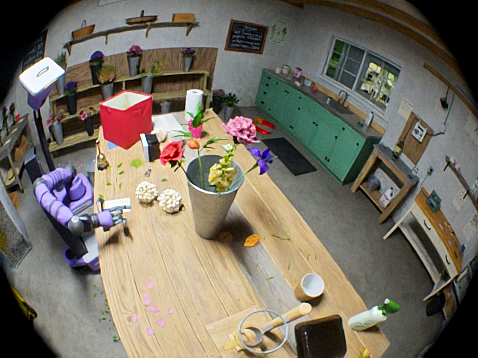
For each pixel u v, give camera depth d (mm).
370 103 2623
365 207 2653
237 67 3510
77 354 680
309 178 2858
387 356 1014
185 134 719
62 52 1587
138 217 887
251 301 716
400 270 1898
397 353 997
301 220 1064
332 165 2887
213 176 492
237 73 3607
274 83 3550
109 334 1007
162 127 1440
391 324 1339
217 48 3050
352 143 2492
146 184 930
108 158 1120
